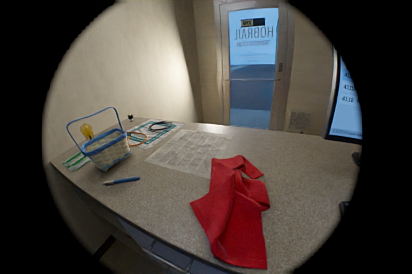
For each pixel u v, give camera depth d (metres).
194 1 1.728
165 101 1.578
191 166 0.550
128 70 1.091
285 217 0.336
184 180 0.489
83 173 0.559
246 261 0.260
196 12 1.799
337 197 0.353
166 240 0.317
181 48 1.700
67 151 0.746
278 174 0.471
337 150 0.540
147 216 0.377
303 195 0.384
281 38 1.573
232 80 2.025
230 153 0.603
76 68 0.737
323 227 0.290
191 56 1.943
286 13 1.399
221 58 1.982
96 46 0.818
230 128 0.815
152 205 0.408
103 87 0.928
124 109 1.119
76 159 0.653
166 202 0.415
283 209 0.357
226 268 0.256
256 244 0.288
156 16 1.235
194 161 0.576
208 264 0.280
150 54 1.271
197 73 2.176
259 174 0.474
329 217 0.308
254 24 1.619
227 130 0.796
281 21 1.475
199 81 2.276
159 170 0.546
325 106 1.716
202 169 0.529
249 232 0.314
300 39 1.487
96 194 0.454
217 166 0.519
